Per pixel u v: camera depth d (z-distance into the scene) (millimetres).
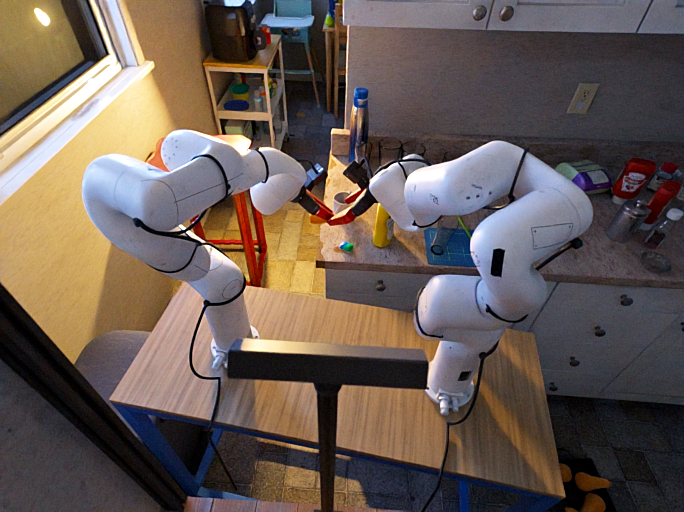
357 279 1357
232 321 923
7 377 407
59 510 495
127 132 1794
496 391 985
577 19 1046
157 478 701
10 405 412
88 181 608
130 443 597
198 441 1705
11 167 1253
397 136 1633
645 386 1723
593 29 1060
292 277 2435
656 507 1617
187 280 773
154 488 691
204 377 918
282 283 2400
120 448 565
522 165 586
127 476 646
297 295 1186
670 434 1819
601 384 1735
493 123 1617
